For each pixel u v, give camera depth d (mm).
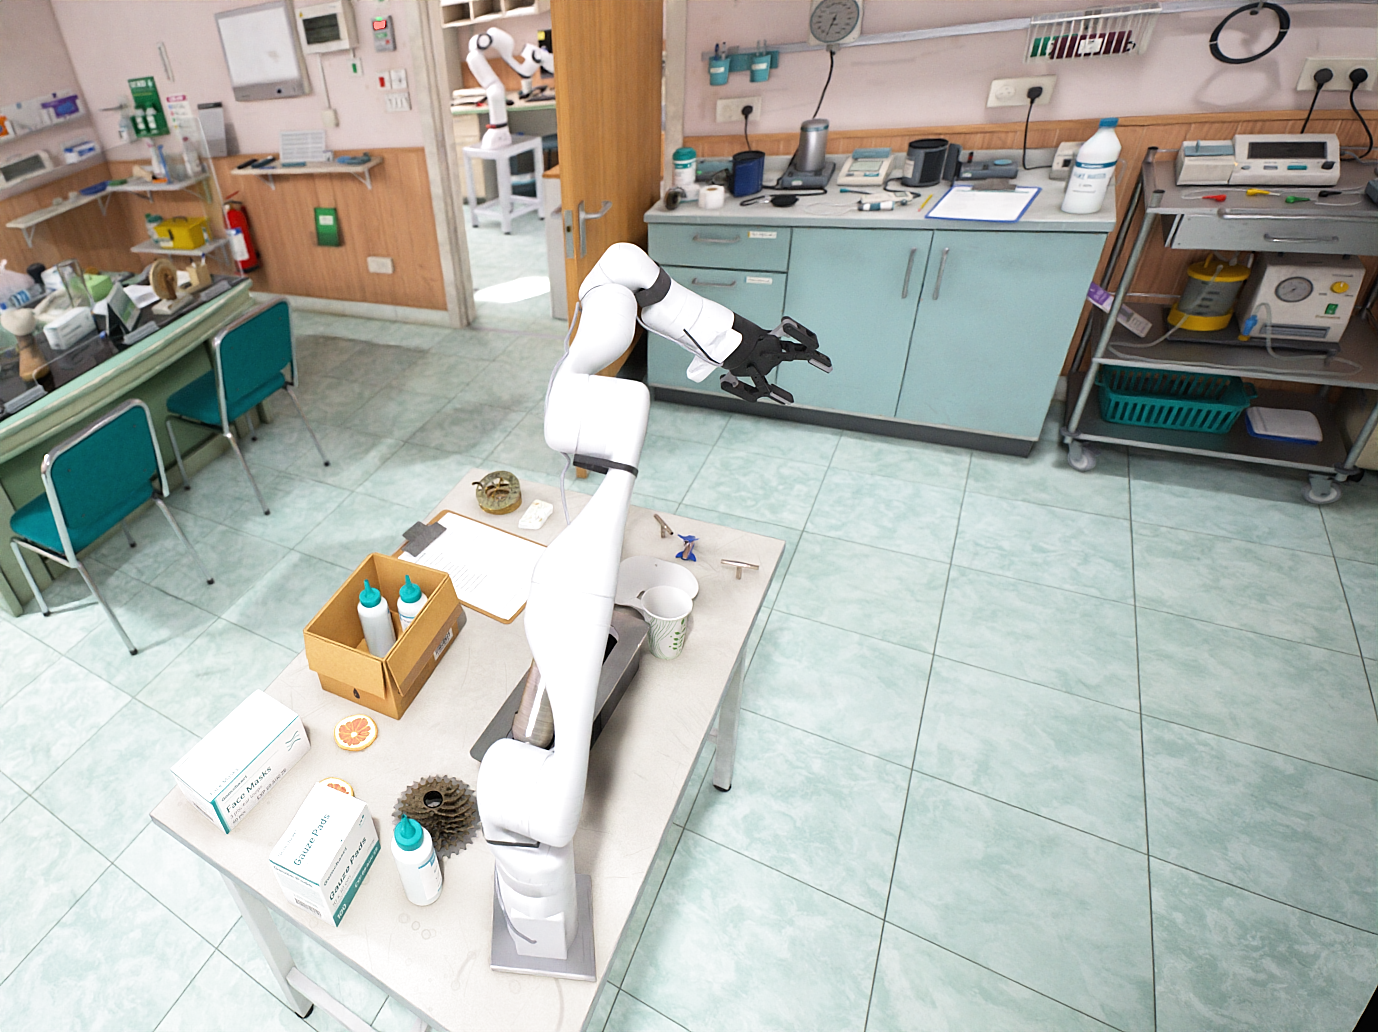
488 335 4256
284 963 1538
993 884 1627
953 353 2569
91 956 1847
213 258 5322
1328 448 2260
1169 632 2033
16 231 5032
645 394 846
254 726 1265
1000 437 2681
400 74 3758
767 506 2710
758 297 2842
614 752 1199
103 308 3489
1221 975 1440
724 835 1807
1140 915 1540
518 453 3264
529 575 1552
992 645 2092
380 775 1242
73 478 2352
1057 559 2291
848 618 2251
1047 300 2349
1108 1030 1407
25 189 5030
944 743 1893
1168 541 2274
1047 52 2306
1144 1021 1408
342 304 4839
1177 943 1493
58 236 5268
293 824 1074
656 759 1176
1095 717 1881
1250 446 2322
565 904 919
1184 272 2517
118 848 2073
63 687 2614
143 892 1956
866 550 2455
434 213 4071
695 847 1797
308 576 2858
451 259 4167
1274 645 1952
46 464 2252
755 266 2789
